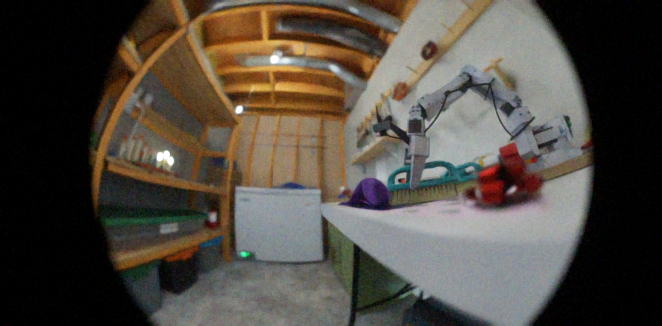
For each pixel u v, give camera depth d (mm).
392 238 88
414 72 701
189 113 871
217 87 754
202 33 609
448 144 537
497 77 248
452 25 338
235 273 717
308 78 1832
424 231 62
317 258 1214
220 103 949
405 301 509
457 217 63
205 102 867
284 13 822
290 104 2160
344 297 639
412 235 70
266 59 1210
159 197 504
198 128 1069
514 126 114
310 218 1333
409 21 636
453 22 333
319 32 964
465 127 440
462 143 460
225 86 1504
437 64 531
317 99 2336
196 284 373
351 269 596
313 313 471
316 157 2291
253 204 1206
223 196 1057
